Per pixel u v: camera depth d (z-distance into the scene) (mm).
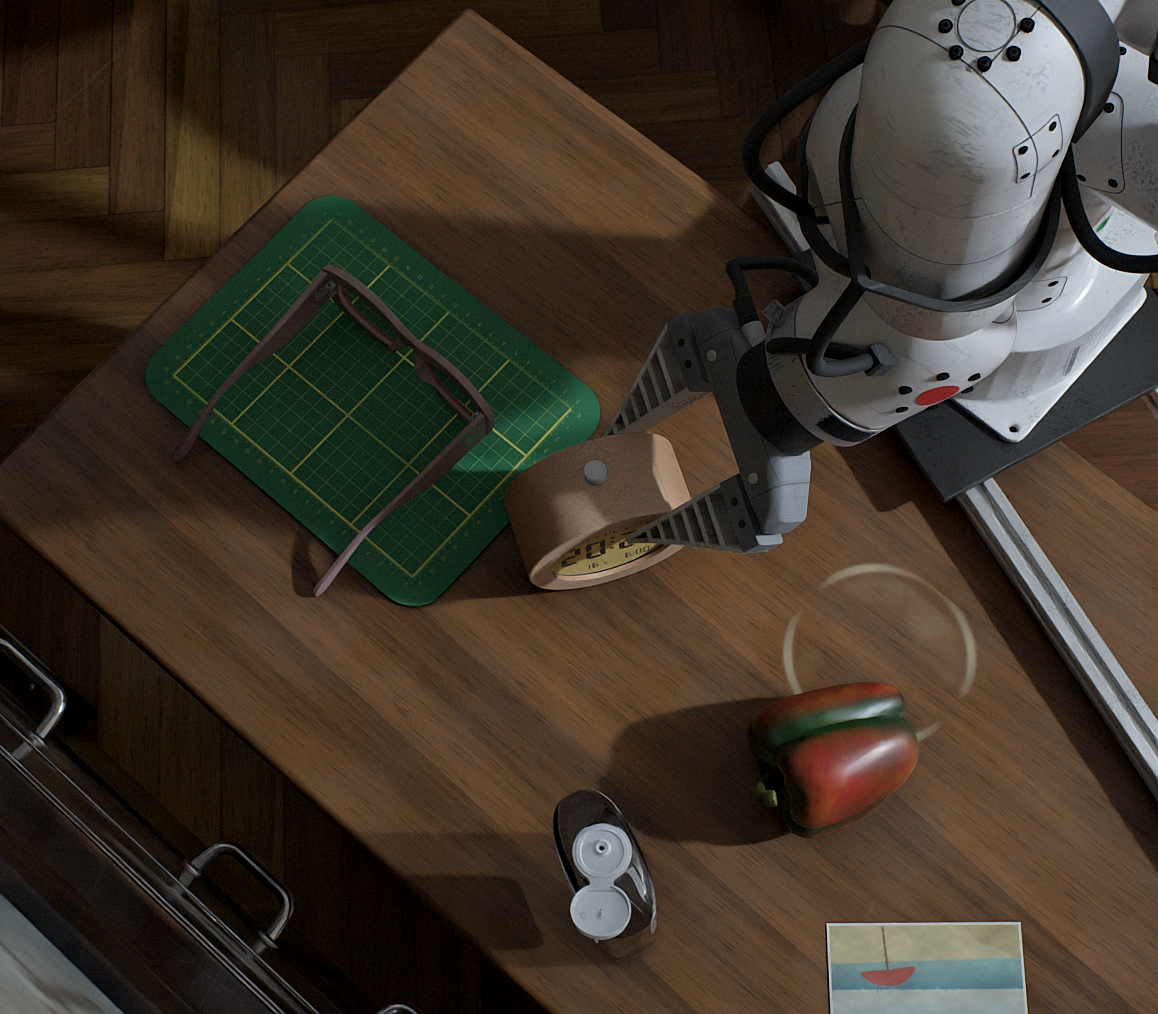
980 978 1000
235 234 1171
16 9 1901
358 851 1601
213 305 1151
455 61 1205
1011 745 1042
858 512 1092
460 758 1053
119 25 1889
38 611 1685
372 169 1181
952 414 1081
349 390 1129
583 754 1051
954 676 1057
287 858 1601
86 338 1774
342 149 1187
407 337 1098
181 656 1080
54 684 1036
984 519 1065
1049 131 643
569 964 1013
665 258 1152
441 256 1159
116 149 1841
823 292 880
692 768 1046
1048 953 1004
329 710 1066
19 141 1849
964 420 1079
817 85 733
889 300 768
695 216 1160
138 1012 481
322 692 1070
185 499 1113
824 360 872
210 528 1106
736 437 945
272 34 1877
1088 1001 995
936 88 633
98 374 1142
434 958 1568
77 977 471
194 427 1107
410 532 1097
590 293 1146
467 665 1071
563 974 1012
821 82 731
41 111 1859
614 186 1170
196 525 1107
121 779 1329
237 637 1083
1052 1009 994
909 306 763
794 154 1806
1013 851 1023
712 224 1158
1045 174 671
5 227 1817
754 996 1003
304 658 1077
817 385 879
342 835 1606
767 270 1146
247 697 1071
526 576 1087
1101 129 835
